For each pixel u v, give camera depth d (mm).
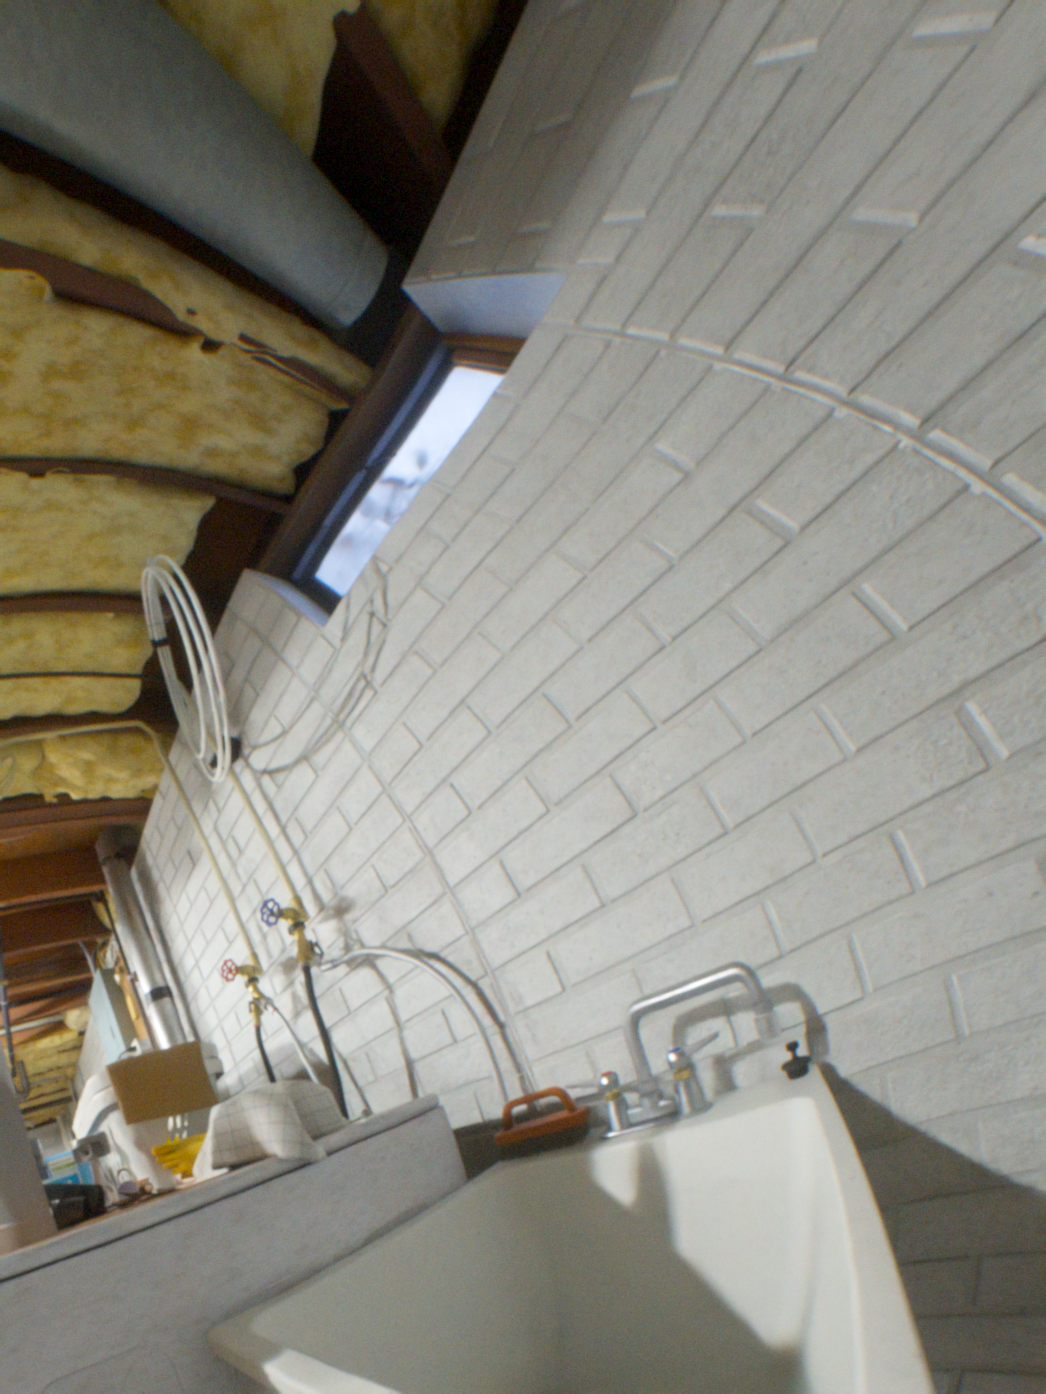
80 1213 628
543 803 423
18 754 1114
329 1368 264
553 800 406
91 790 1281
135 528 462
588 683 253
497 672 364
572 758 347
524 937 539
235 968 1057
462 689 428
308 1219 498
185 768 1176
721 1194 261
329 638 570
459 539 221
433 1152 573
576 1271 453
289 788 857
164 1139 1122
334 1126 575
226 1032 1484
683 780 215
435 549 268
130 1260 434
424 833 625
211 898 1316
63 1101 4613
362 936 848
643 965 384
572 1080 535
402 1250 479
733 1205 246
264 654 719
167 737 1205
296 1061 1185
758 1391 173
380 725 593
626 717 237
